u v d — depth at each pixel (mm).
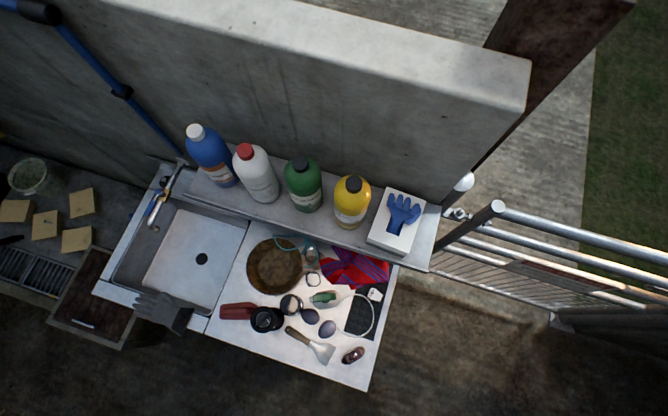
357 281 1350
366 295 1349
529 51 543
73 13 649
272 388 1986
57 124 1434
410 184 884
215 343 2063
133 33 648
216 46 605
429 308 2140
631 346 1987
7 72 1050
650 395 1989
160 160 1409
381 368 2025
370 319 1319
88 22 661
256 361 2032
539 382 2007
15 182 2054
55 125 1459
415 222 858
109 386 1983
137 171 1813
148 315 1313
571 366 2037
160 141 1206
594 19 466
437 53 553
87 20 656
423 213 939
